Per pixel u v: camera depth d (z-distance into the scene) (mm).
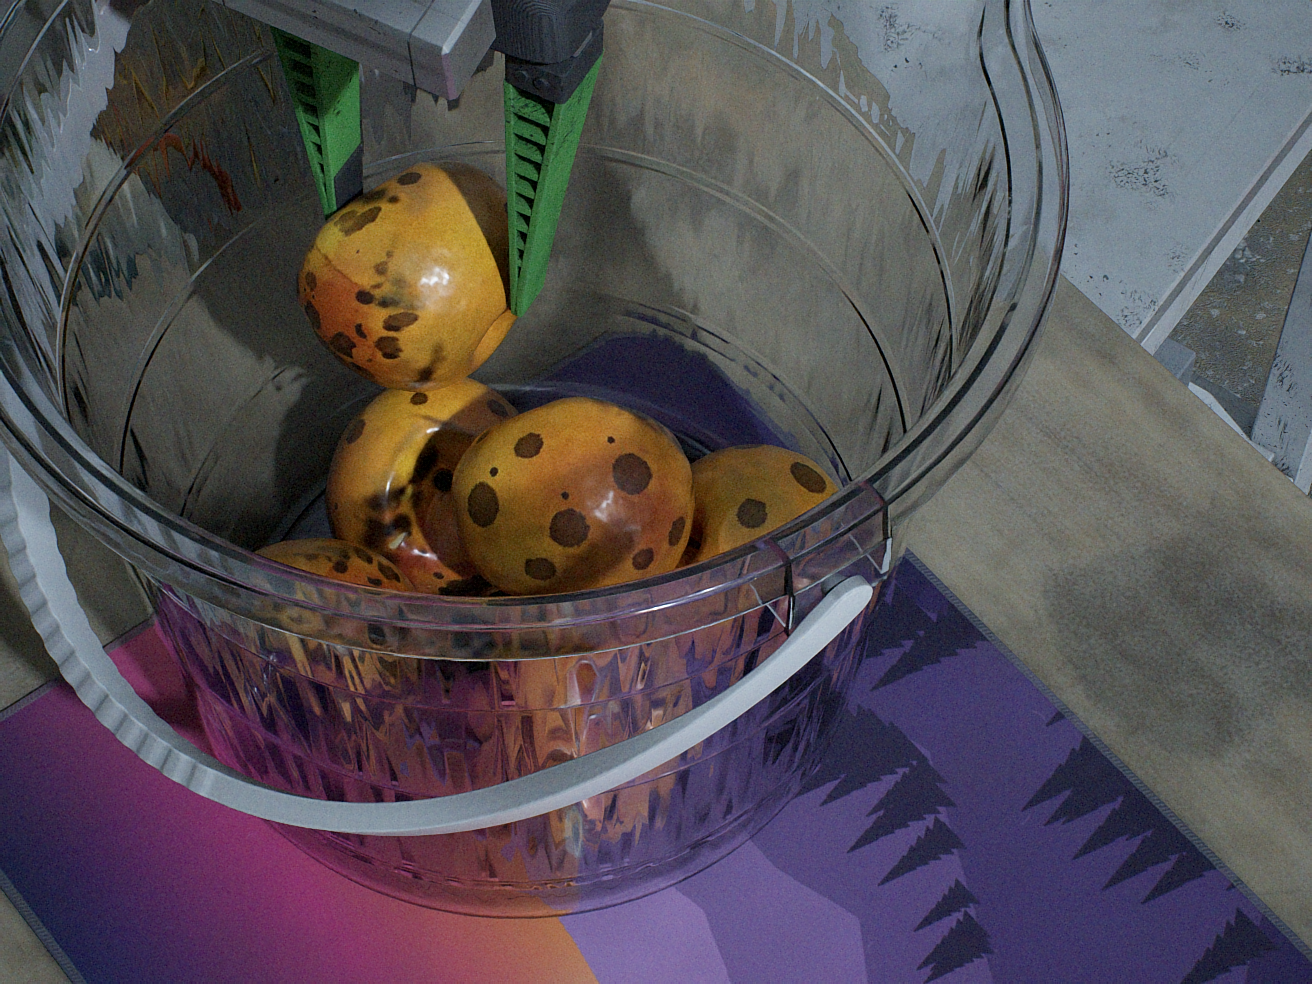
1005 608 1075
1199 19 1425
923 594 1075
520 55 875
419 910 1005
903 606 1072
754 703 808
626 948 998
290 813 857
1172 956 998
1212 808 1031
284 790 875
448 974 992
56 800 1026
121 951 996
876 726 1045
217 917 1003
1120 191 1367
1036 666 1062
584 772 814
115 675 910
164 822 1022
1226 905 1008
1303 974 995
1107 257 1346
